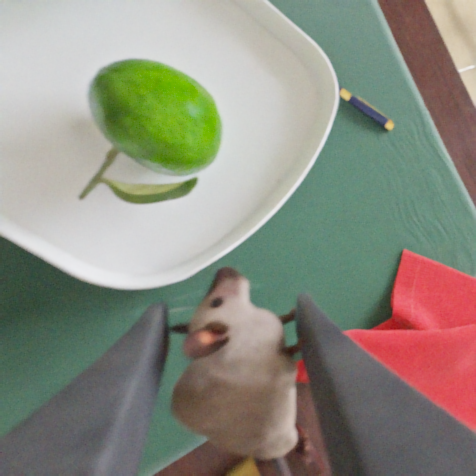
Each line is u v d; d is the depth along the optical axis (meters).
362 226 0.402
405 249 0.418
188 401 0.107
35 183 0.201
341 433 0.079
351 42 0.424
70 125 0.211
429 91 0.457
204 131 0.198
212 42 0.250
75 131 0.212
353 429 0.077
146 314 0.110
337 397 0.086
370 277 0.398
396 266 0.411
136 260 0.215
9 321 0.284
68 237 0.204
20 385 0.282
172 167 0.198
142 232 0.219
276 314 0.358
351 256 0.393
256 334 0.114
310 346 0.111
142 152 0.186
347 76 0.417
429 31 0.468
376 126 0.423
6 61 0.203
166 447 0.312
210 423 0.109
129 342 0.096
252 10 0.260
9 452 0.063
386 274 0.406
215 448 0.326
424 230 0.430
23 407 0.281
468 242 0.451
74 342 0.297
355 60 0.423
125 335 0.099
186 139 0.191
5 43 0.204
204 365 0.110
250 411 0.111
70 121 0.211
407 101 0.442
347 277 0.389
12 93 0.202
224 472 0.326
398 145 0.431
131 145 0.184
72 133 0.211
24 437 0.066
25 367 0.284
